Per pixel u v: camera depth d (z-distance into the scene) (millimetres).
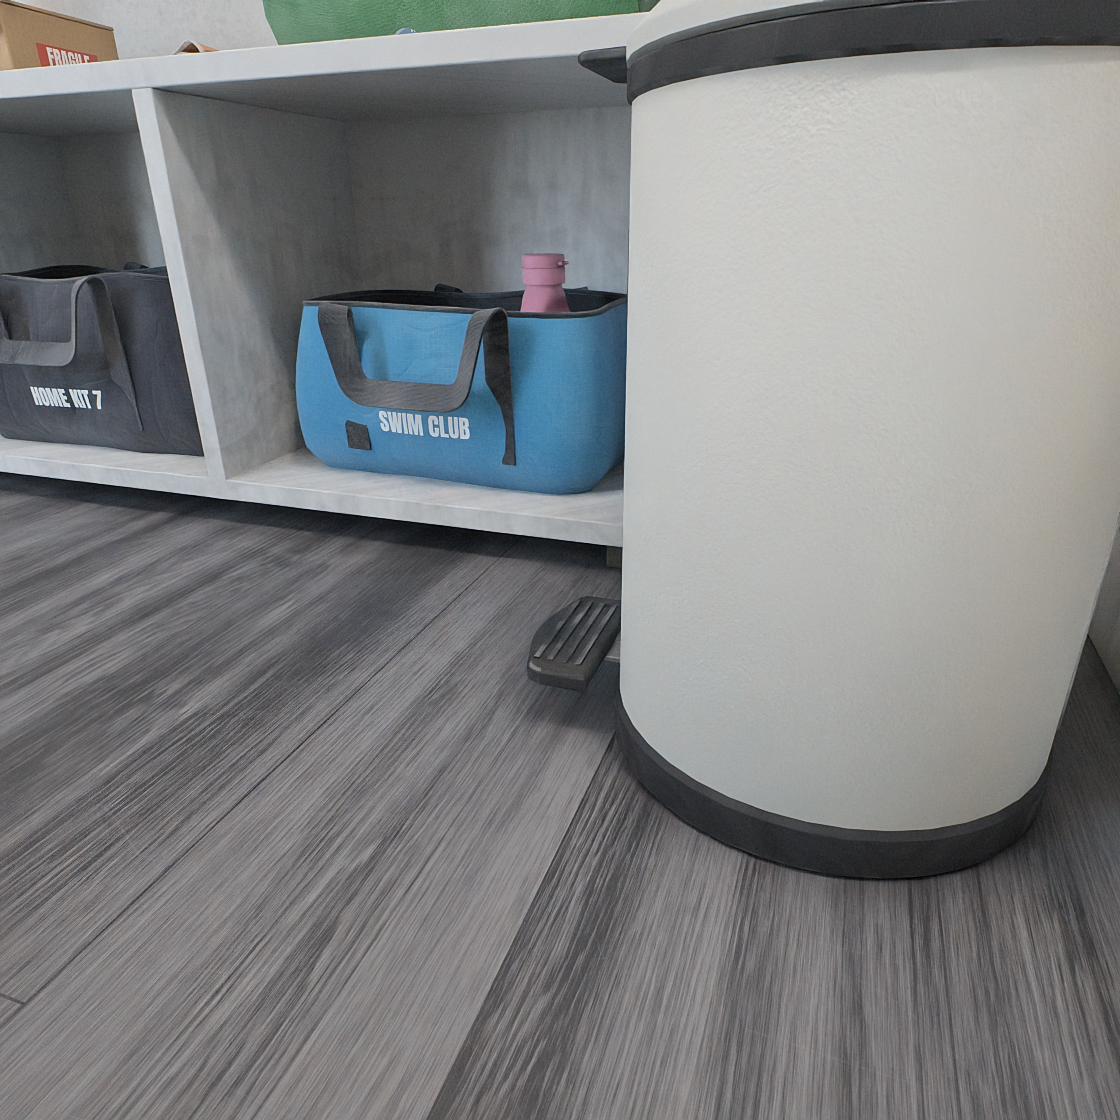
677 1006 324
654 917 365
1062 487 312
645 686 428
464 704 526
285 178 838
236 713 519
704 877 387
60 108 790
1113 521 351
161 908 373
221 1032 316
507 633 615
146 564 745
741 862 396
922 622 328
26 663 581
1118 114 256
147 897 379
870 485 310
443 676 558
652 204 340
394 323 738
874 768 360
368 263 977
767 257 297
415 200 927
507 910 370
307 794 446
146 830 421
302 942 355
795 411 311
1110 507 339
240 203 782
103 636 617
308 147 866
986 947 349
